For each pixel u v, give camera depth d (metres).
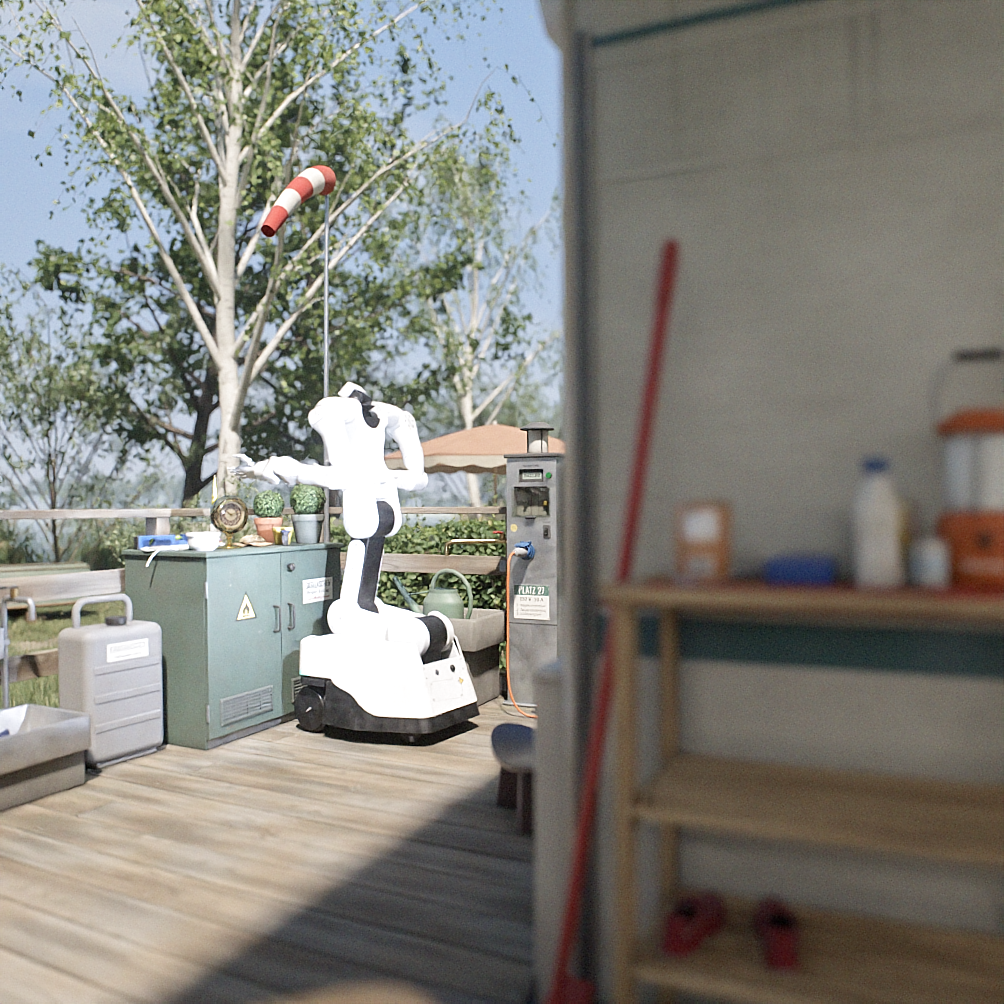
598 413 1.434
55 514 2.989
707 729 1.354
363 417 3.479
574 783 1.440
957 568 1.065
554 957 1.469
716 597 1.043
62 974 1.572
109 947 1.679
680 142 1.373
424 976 1.595
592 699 1.429
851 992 1.037
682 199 1.372
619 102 1.417
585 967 1.430
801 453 1.294
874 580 1.038
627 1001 1.101
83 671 2.827
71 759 2.652
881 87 1.242
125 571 3.279
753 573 1.240
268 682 3.399
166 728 3.187
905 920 1.226
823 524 1.280
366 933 1.762
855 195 1.259
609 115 1.425
